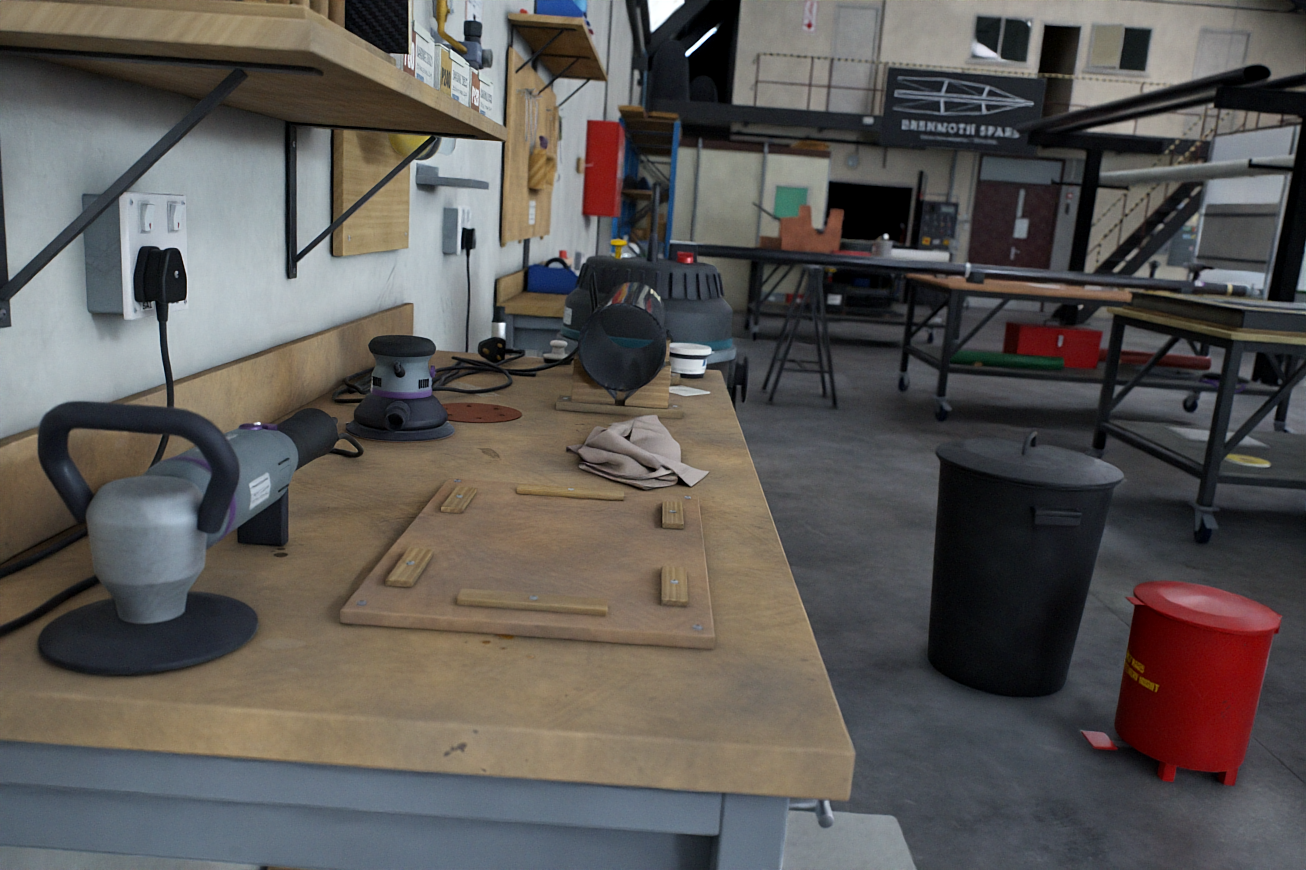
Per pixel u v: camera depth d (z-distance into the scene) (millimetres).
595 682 711
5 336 859
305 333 1597
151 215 990
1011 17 16949
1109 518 4676
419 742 643
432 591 823
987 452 2772
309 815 728
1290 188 9833
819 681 738
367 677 694
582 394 1656
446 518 1014
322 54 717
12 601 772
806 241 10749
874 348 10756
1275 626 2298
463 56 2260
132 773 672
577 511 1070
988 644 2751
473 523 1004
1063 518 2582
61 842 735
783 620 847
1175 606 2356
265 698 655
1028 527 2637
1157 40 17011
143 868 1178
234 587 831
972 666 2790
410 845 732
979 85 16238
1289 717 2764
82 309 972
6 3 692
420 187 2271
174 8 708
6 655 686
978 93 16264
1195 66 17082
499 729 641
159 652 684
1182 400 8615
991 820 2173
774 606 877
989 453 2762
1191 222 17646
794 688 724
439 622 775
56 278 926
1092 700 2784
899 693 2743
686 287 2506
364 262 1886
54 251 823
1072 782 2350
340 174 1657
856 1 16933
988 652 2756
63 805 729
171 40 696
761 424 6264
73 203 944
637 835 729
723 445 1488
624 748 643
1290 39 16983
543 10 3267
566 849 732
